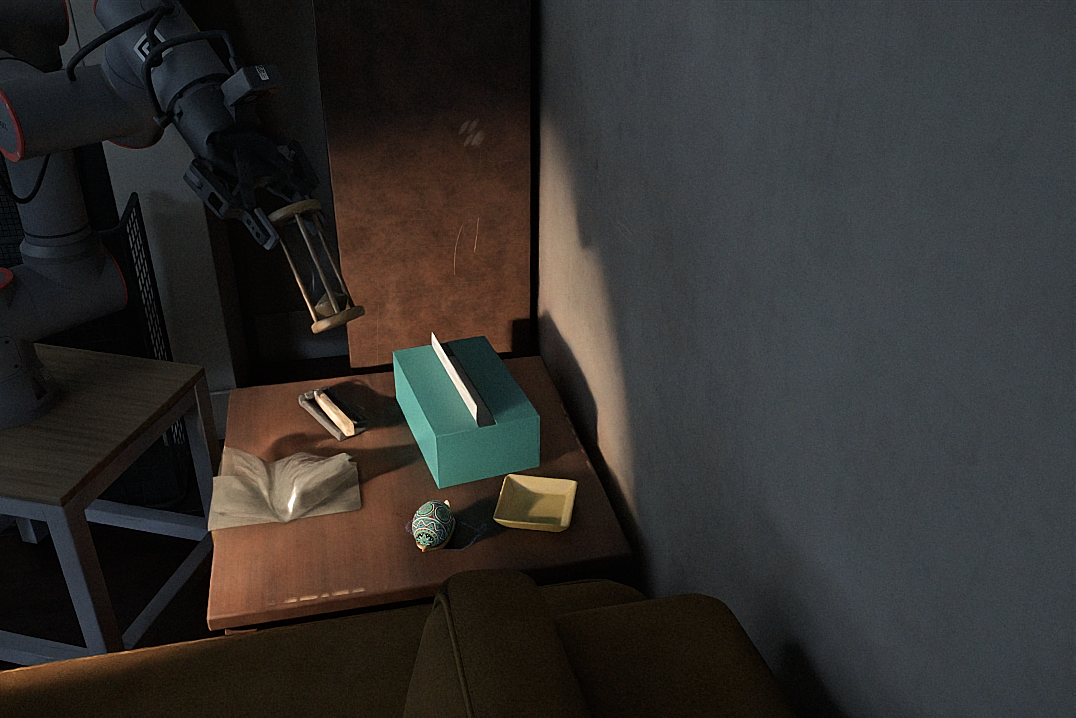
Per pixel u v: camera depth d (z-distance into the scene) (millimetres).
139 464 2137
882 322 548
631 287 1012
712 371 812
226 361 2144
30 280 1417
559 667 570
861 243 561
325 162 2326
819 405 632
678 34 806
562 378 1386
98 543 1912
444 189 1356
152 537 1928
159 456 2164
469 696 554
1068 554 422
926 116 488
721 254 766
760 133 675
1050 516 430
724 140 737
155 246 1981
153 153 1889
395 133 1302
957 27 457
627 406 1074
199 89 938
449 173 1346
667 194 874
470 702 550
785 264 659
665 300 910
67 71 951
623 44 952
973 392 474
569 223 1247
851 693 631
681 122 821
